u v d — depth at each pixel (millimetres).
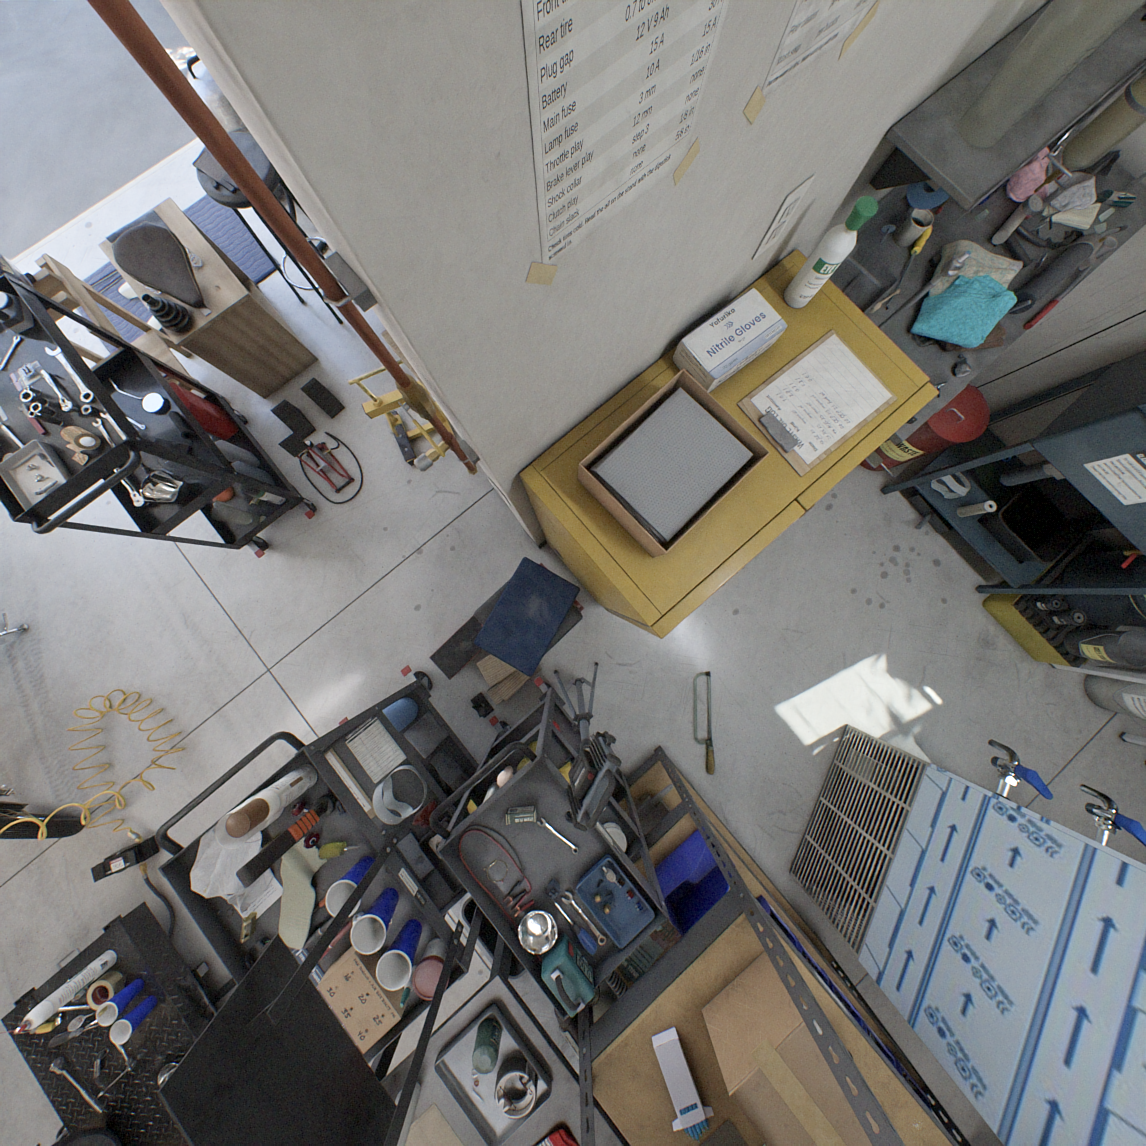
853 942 1338
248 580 1842
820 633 1830
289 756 1749
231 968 871
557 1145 847
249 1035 570
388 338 1049
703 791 1742
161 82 171
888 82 525
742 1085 702
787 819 1731
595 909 952
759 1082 703
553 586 1382
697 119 341
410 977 874
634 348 665
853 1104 544
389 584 1844
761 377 786
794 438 758
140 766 1740
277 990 649
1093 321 1343
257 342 1711
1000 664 1818
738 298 735
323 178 198
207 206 2067
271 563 1853
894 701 1795
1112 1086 778
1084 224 1063
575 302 437
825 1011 845
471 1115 849
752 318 730
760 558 1871
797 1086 702
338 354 1983
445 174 236
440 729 1562
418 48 183
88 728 1758
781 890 1696
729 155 414
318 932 894
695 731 1763
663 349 773
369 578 1847
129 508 1371
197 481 1418
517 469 751
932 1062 1620
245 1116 505
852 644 1825
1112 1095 773
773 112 406
